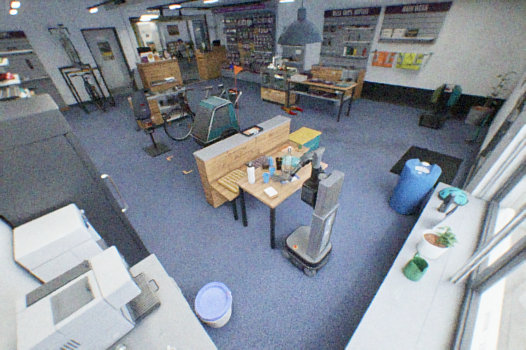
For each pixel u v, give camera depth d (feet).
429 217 6.993
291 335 5.888
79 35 22.430
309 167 8.071
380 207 9.546
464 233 6.437
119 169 13.159
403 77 18.447
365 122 16.916
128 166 13.387
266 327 6.070
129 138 16.707
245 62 29.903
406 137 14.613
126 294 3.119
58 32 21.329
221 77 32.810
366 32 18.781
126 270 3.199
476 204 7.346
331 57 21.882
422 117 15.528
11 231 4.678
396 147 13.621
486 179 7.219
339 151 13.575
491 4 13.506
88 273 3.171
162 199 10.713
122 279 3.069
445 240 5.436
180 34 50.514
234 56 30.844
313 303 6.512
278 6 23.549
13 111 4.315
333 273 7.232
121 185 11.826
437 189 8.045
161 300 3.888
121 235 6.516
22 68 20.615
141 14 25.258
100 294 2.915
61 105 23.490
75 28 22.022
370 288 6.782
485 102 15.639
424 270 5.080
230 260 7.814
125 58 25.994
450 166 11.695
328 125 16.809
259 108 20.749
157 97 16.884
